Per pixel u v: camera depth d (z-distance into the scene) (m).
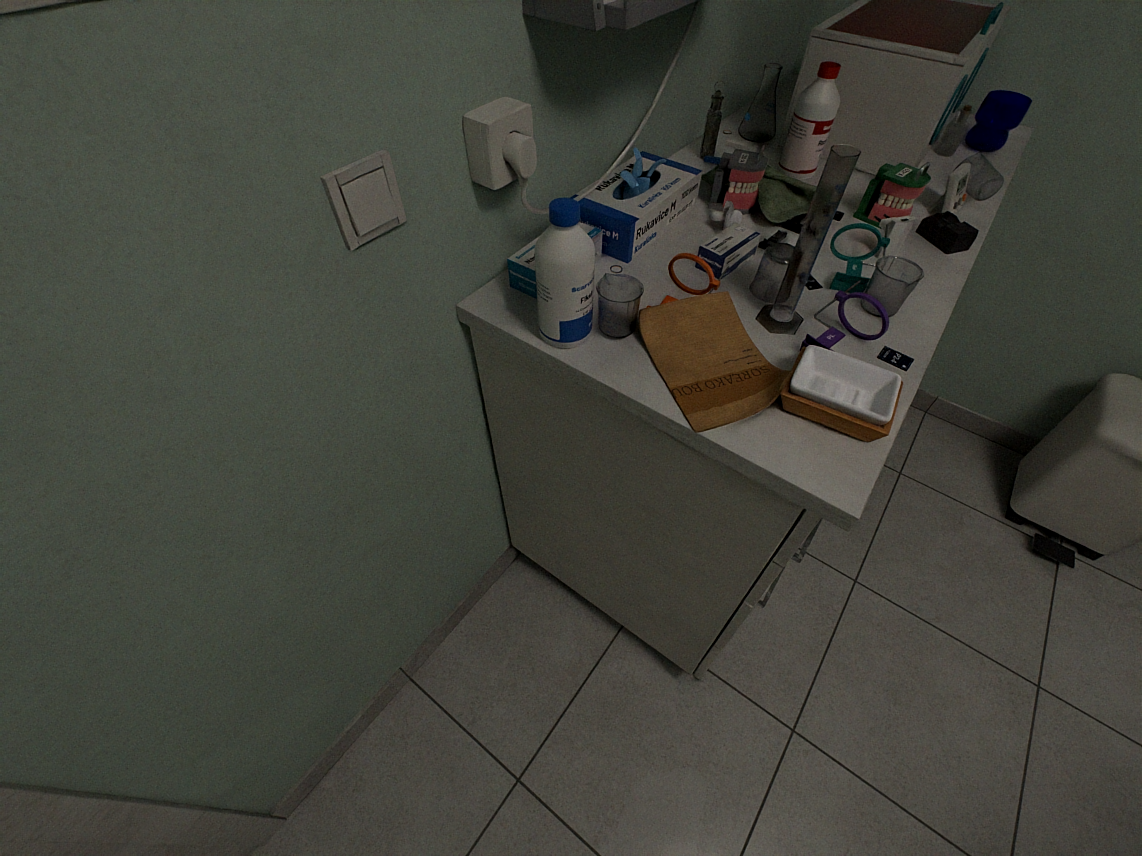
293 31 0.450
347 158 0.541
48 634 0.522
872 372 0.639
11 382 0.407
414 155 0.604
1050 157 1.259
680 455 0.695
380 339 0.695
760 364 0.702
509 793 1.132
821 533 1.544
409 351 0.750
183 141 0.424
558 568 1.285
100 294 0.427
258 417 0.600
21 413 0.421
